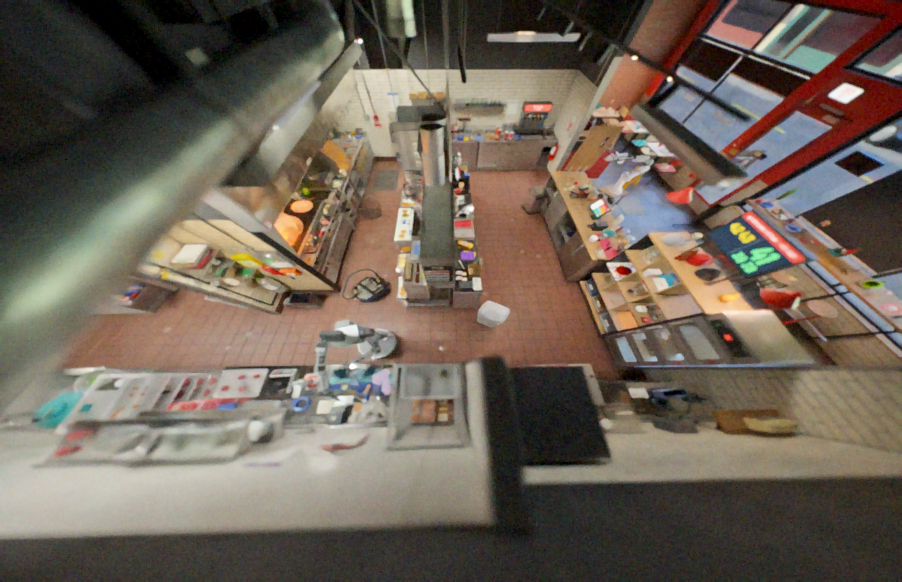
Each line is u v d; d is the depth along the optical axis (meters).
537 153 5.486
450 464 1.239
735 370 2.057
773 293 1.681
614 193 4.062
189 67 0.665
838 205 3.233
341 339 1.935
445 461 1.280
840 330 3.200
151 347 3.372
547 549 0.654
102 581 0.575
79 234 0.460
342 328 2.171
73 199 0.466
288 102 1.094
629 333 2.786
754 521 0.756
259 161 1.700
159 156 0.596
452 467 1.202
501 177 5.814
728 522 0.753
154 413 1.725
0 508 0.896
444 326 3.559
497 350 3.353
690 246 2.437
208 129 0.714
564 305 3.765
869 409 1.400
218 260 2.574
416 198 3.980
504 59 4.221
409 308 3.733
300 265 2.872
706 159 1.294
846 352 3.155
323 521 0.790
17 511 0.875
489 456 0.828
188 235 2.207
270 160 1.807
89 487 1.050
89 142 0.360
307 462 1.296
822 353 3.328
